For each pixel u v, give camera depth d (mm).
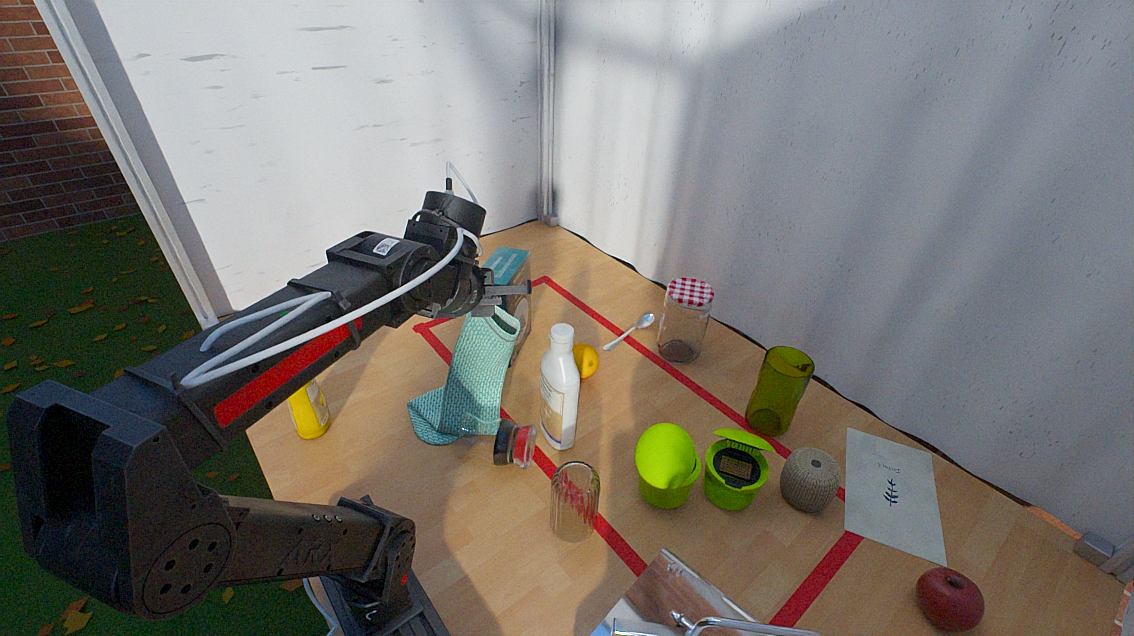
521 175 1358
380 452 794
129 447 239
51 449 278
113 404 265
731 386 951
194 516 278
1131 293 601
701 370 982
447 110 1144
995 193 668
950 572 625
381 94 1034
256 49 874
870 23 703
